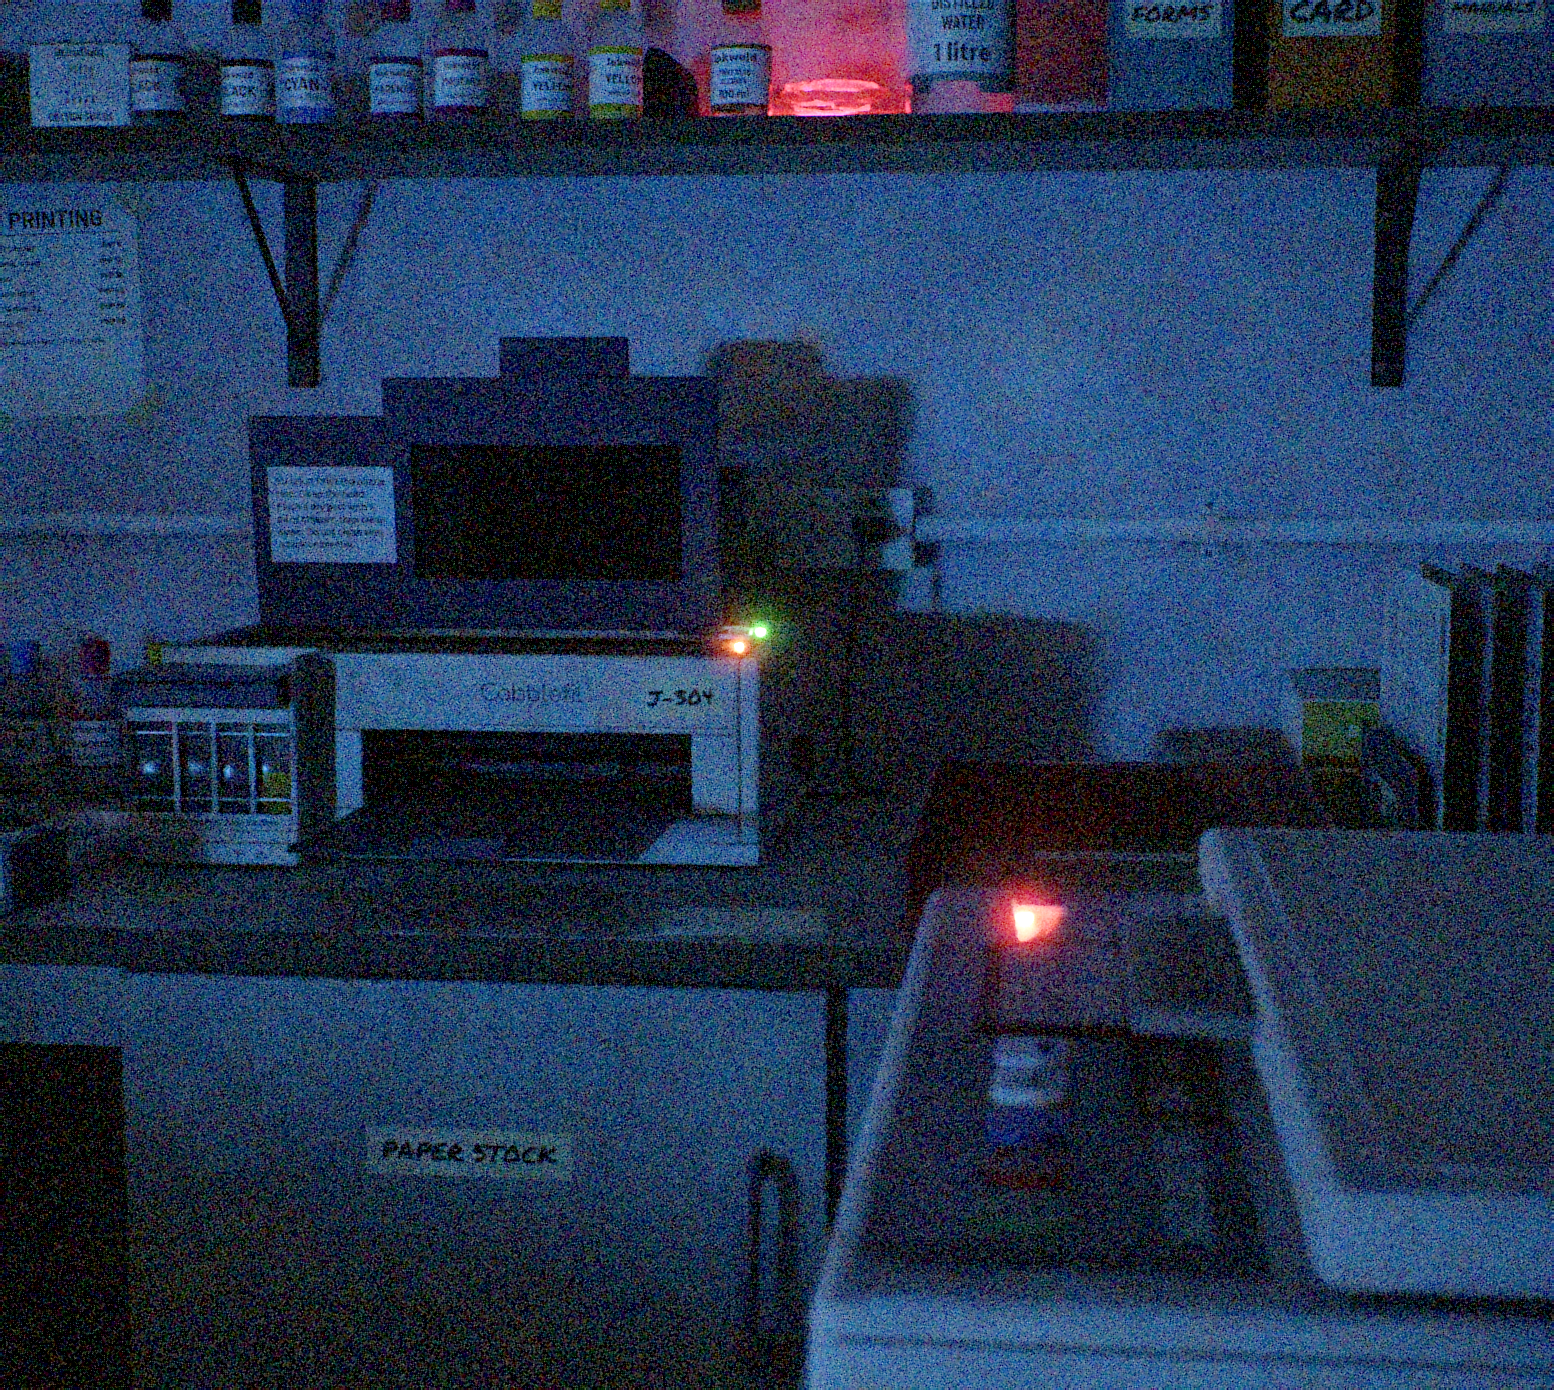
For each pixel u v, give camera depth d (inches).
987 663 82.51
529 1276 59.59
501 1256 59.62
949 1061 24.17
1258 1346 17.59
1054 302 80.85
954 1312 17.90
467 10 75.15
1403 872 29.73
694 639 74.38
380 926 59.38
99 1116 88.23
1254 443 80.62
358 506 74.34
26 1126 88.61
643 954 57.86
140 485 85.30
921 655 82.74
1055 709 82.42
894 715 83.09
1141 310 80.55
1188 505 81.10
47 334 85.02
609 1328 59.50
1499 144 72.44
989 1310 17.89
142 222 84.20
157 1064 60.10
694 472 72.89
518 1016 58.86
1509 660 59.32
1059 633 82.10
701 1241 58.97
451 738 70.16
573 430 73.04
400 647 75.01
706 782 66.24
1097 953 28.73
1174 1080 23.48
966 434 81.70
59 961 59.63
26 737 80.03
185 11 83.17
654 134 72.35
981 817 70.71
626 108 74.44
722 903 62.21
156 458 85.12
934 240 81.08
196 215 83.95
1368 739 65.59
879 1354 17.93
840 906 61.84
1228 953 25.78
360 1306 60.20
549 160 77.08
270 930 58.98
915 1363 17.91
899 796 79.75
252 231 83.78
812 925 59.22
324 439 74.01
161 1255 60.67
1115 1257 18.57
